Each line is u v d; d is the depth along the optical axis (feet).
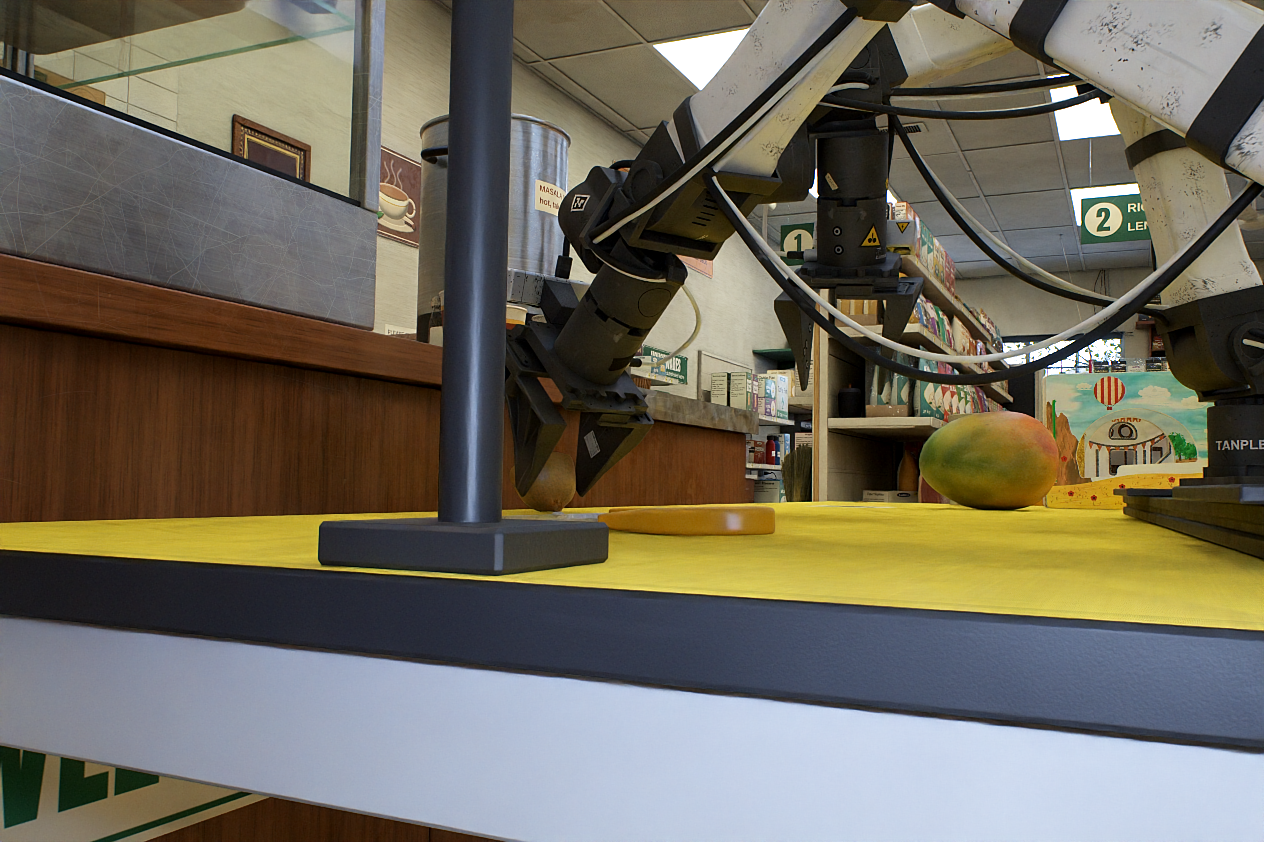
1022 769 0.688
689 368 26.174
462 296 0.989
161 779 2.301
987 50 2.848
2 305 1.922
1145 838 0.655
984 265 35.745
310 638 0.911
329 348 2.705
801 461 13.517
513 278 2.733
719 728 0.780
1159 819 0.652
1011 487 3.935
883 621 0.700
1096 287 36.088
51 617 1.061
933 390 12.550
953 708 0.677
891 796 0.723
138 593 1.006
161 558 1.007
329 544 0.951
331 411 2.806
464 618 0.844
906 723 0.722
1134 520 2.921
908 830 0.717
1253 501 1.052
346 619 0.895
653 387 24.187
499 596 0.831
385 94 15.566
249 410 2.545
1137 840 0.657
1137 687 0.633
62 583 1.053
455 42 1.013
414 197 16.124
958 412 14.273
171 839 2.325
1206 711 0.616
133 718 1.045
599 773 0.820
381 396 2.994
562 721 0.837
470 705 0.875
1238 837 0.633
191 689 1.013
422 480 3.163
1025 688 0.660
